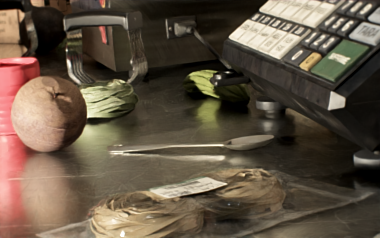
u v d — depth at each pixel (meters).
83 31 1.950
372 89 1.029
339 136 1.251
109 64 1.768
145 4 1.722
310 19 1.229
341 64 1.054
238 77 1.360
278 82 1.184
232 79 1.357
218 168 1.154
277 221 0.954
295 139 1.255
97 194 1.092
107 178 1.152
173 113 1.465
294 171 1.116
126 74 1.824
